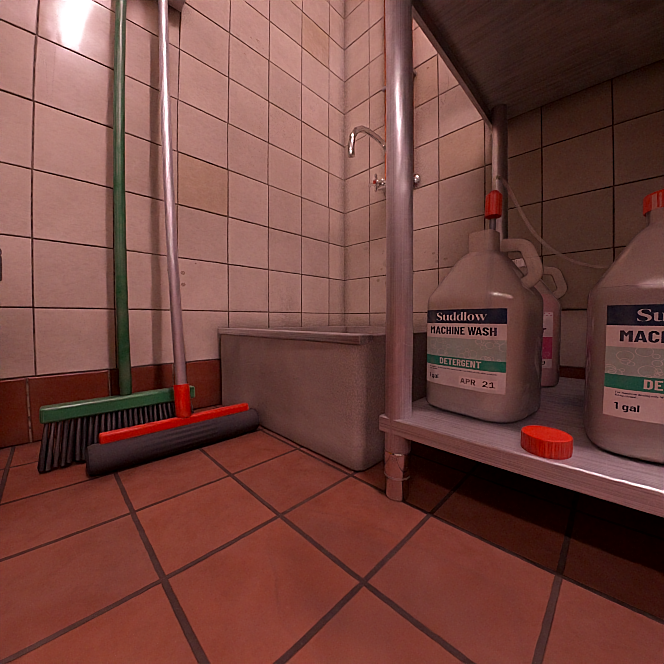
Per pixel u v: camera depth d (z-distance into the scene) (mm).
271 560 326
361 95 1244
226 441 655
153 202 785
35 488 452
